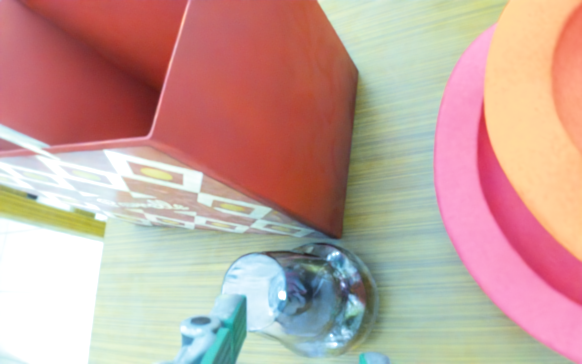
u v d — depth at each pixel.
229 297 0.167
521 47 0.150
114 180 0.215
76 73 0.358
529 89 0.147
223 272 0.348
